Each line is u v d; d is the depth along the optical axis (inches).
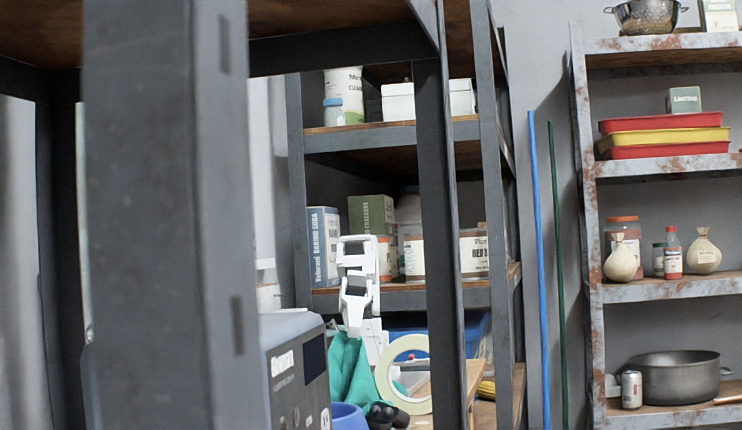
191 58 7.83
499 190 66.05
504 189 113.67
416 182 115.07
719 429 97.23
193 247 7.78
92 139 8.04
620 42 93.40
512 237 112.20
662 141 94.82
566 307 111.45
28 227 35.61
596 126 111.11
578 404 110.70
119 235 7.95
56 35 28.98
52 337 33.56
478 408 82.54
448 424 30.64
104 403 7.95
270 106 72.06
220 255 8.07
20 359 34.09
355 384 43.36
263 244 68.09
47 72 34.07
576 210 111.48
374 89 117.91
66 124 34.48
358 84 75.48
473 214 114.51
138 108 7.93
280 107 74.90
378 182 106.65
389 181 114.38
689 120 93.97
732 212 106.71
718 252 98.64
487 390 85.77
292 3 28.08
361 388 43.33
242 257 8.67
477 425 74.69
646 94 109.66
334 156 84.72
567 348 111.27
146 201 7.89
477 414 79.62
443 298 30.80
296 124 69.80
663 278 99.87
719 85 107.40
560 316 104.96
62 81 34.44
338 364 45.02
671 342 108.15
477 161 102.33
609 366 109.93
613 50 93.57
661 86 109.22
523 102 113.35
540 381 111.94
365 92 113.01
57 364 33.73
